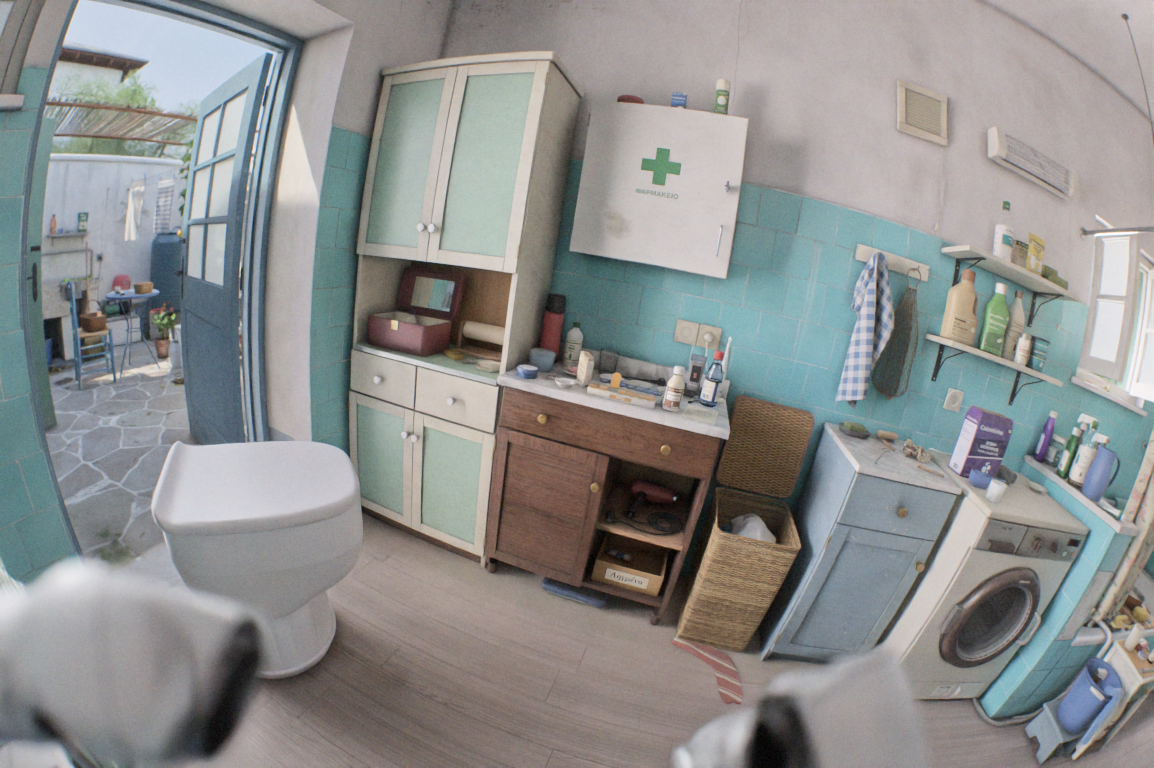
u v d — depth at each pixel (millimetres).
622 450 1375
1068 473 936
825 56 1195
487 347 1871
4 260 395
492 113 1304
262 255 1468
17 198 385
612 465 1506
